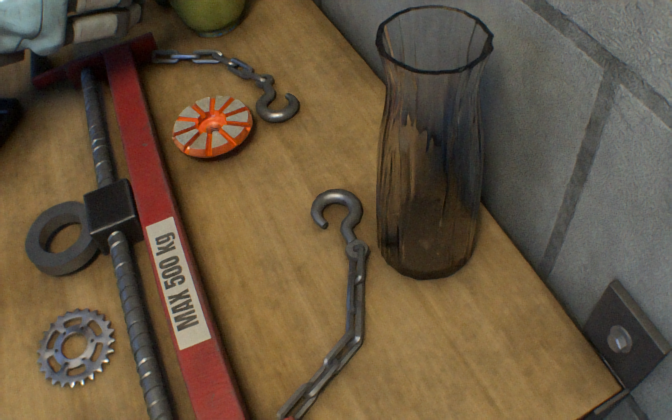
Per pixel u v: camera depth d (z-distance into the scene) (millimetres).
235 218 513
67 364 432
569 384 394
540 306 434
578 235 392
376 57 621
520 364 408
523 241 474
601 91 311
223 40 680
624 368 378
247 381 419
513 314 433
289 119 584
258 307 456
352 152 549
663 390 353
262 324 447
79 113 625
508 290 446
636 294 350
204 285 473
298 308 453
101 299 472
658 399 362
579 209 379
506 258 464
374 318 442
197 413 372
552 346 413
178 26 710
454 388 402
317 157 549
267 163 550
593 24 294
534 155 407
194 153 533
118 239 478
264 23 694
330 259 478
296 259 481
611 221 349
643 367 355
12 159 590
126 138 541
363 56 657
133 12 517
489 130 456
